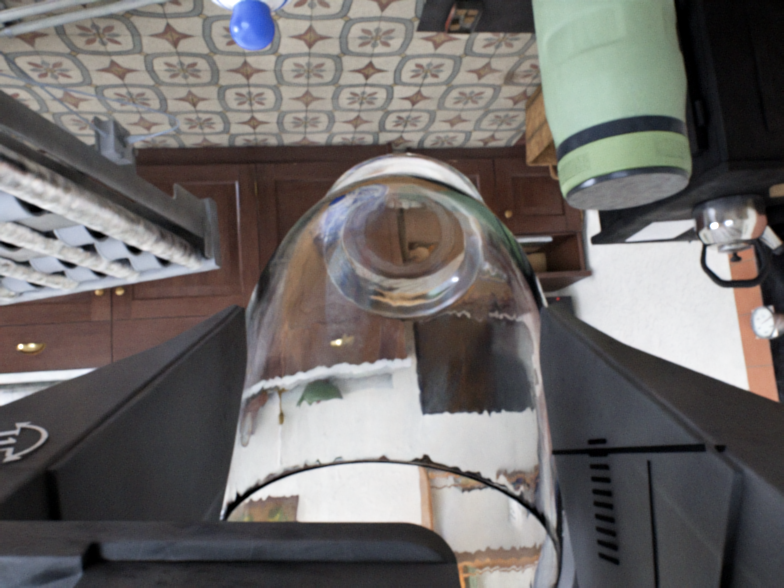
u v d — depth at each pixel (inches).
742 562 2.53
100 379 3.48
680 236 67.03
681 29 51.47
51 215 44.29
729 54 49.47
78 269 58.67
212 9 70.41
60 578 1.98
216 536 2.06
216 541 2.04
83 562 1.98
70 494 2.65
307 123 100.62
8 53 75.79
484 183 112.91
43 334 96.78
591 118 13.58
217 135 102.50
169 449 3.65
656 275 94.39
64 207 41.17
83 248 52.67
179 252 56.10
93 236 48.48
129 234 48.55
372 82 89.21
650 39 13.37
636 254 99.46
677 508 2.96
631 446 3.44
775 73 49.77
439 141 111.64
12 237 45.42
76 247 51.80
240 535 2.07
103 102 89.13
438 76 88.92
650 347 96.91
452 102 97.15
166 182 103.18
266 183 105.40
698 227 54.97
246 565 2.02
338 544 2.03
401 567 2.00
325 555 2.04
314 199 106.14
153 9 69.65
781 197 54.86
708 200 54.08
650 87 13.26
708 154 50.11
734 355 78.74
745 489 2.50
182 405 3.83
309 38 77.39
